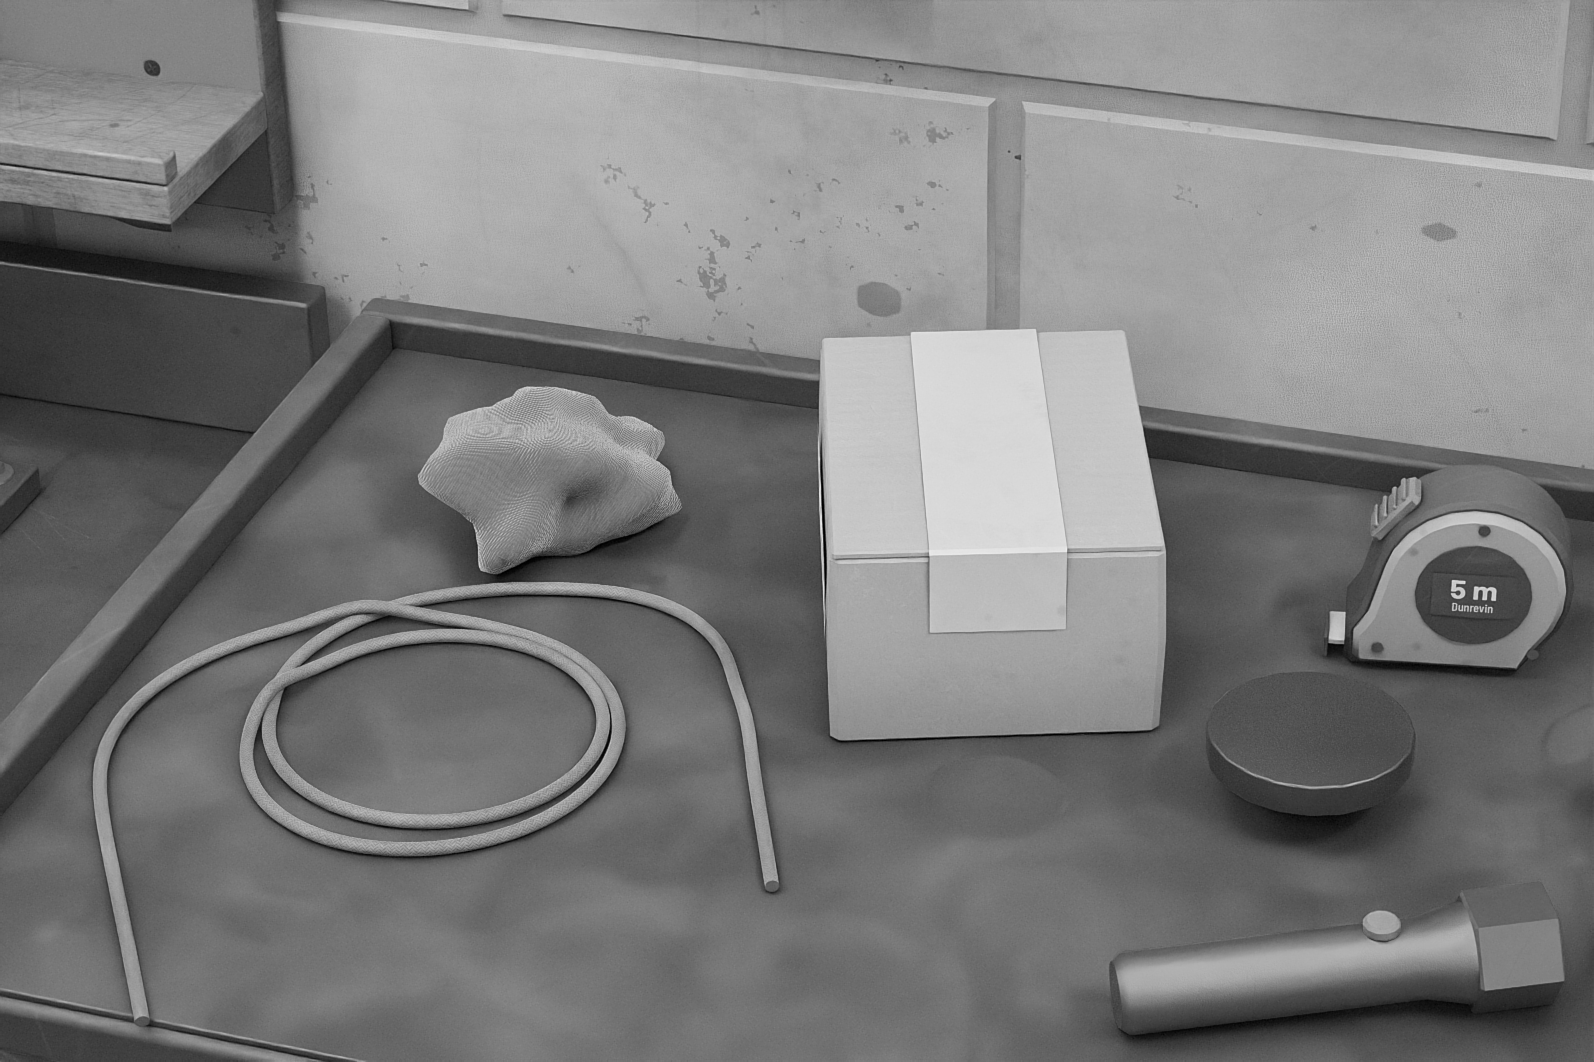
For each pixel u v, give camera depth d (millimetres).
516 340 1642
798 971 1295
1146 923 1313
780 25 1591
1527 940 1252
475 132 1664
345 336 1642
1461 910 1260
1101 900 1324
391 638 1463
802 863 1346
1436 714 1415
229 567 1516
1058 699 1398
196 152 1612
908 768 1392
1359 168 1542
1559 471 1528
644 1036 1267
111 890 1333
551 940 1312
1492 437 1585
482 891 1336
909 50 1579
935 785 1383
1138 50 1547
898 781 1386
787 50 1600
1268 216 1566
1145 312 1606
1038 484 1401
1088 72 1559
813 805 1374
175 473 1706
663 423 1604
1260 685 1378
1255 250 1576
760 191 1635
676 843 1357
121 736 1419
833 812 1371
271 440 1569
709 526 1535
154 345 1724
